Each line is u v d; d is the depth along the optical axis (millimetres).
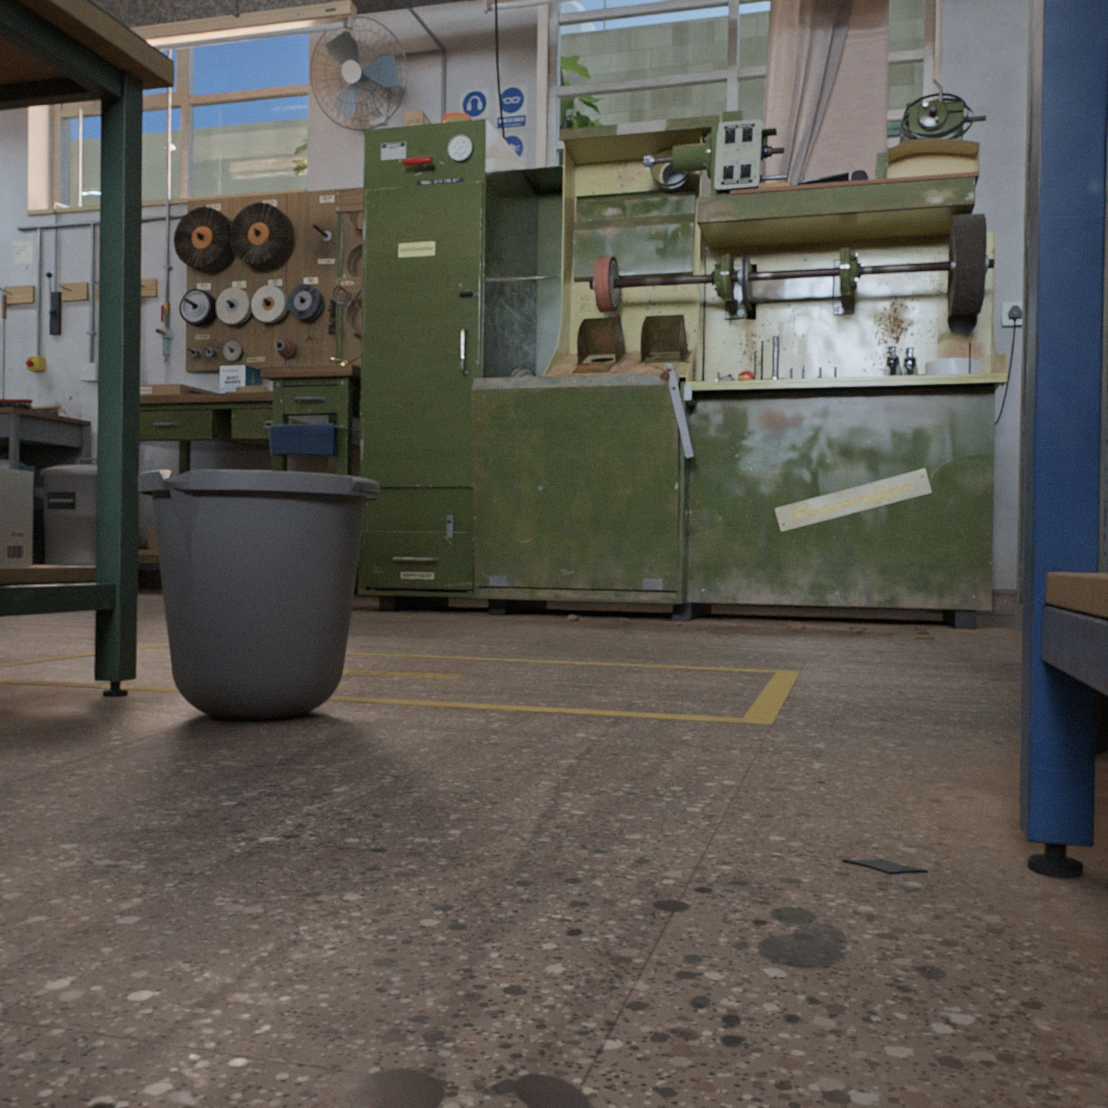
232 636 1265
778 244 3733
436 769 1047
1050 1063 455
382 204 3708
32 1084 424
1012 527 4219
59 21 1378
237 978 530
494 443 3516
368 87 5045
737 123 3533
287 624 1280
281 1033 471
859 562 3375
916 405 3330
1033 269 740
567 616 3675
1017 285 4213
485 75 5066
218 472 1230
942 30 4286
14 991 512
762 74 4909
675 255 3766
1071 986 537
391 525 3716
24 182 5736
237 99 5613
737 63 4939
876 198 3368
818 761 1119
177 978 530
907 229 3548
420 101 5151
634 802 919
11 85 1565
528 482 3499
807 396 3415
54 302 5665
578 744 1196
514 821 848
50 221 5694
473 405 3522
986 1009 508
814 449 3410
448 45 5113
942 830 842
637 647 2474
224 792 935
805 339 3710
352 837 794
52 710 1391
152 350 5536
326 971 541
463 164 3646
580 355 3703
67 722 1297
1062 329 718
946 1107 417
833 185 3410
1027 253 1202
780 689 1718
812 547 3412
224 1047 457
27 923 604
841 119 4584
